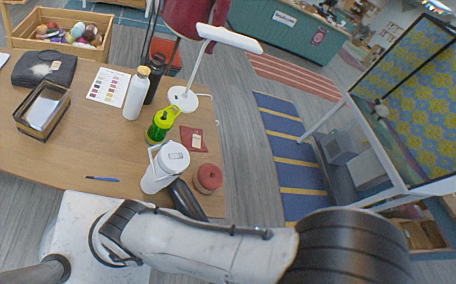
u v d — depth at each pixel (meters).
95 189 0.696
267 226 1.101
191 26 1.003
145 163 0.760
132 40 2.679
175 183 0.633
